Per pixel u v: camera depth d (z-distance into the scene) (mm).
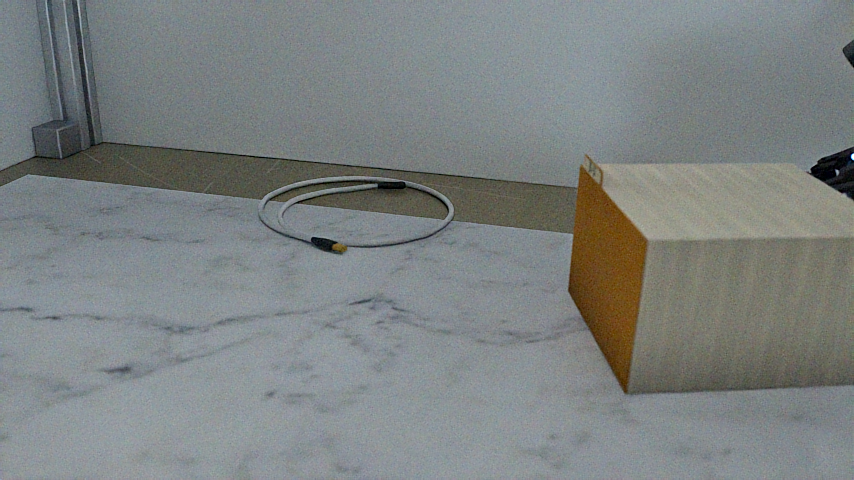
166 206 799
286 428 464
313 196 833
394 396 497
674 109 828
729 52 795
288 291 629
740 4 776
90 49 967
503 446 453
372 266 676
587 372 528
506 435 462
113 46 961
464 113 885
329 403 488
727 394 506
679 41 803
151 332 564
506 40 845
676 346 493
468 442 456
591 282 575
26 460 430
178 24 930
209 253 694
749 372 506
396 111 903
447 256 699
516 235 748
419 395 499
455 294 631
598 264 557
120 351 539
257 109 944
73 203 802
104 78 980
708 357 499
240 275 654
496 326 584
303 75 915
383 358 539
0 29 873
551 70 844
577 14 817
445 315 598
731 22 784
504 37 844
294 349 547
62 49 934
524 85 857
